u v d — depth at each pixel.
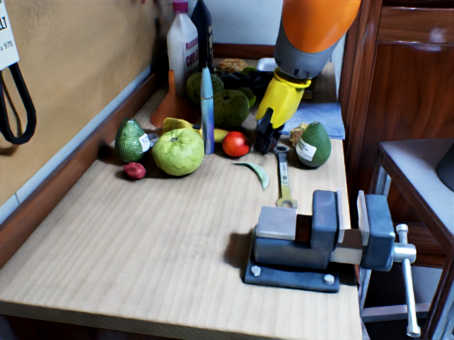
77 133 0.822
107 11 0.903
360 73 1.578
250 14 1.456
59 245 0.676
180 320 0.554
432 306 0.935
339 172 0.858
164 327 0.559
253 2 1.434
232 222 0.724
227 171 0.862
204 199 0.780
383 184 1.213
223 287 0.601
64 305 0.575
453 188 0.963
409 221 1.890
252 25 1.473
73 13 0.774
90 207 0.760
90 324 0.580
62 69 0.753
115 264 0.640
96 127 0.918
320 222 0.564
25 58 0.651
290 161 0.895
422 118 1.640
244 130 1.017
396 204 1.855
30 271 0.628
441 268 1.888
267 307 0.571
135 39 1.062
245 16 1.462
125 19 0.995
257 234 0.596
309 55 0.749
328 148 0.837
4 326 0.619
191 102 1.161
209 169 0.868
